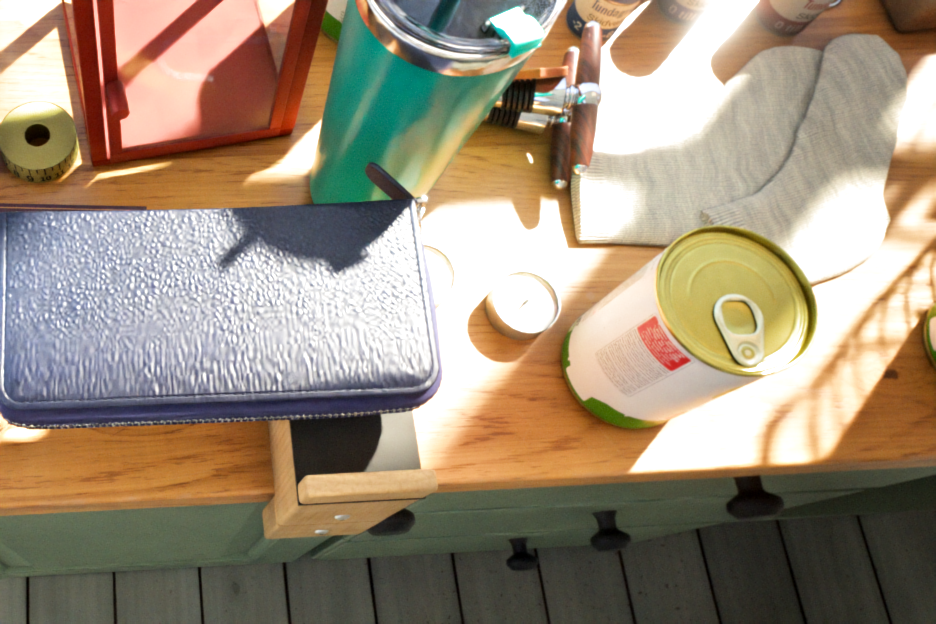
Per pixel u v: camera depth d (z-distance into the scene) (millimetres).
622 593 1259
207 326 399
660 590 1262
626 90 593
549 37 606
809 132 565
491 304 527
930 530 1297
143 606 1241
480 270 546
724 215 544
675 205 554
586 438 512
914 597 1265
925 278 550
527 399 519
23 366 391
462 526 881
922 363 531
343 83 431
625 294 459
